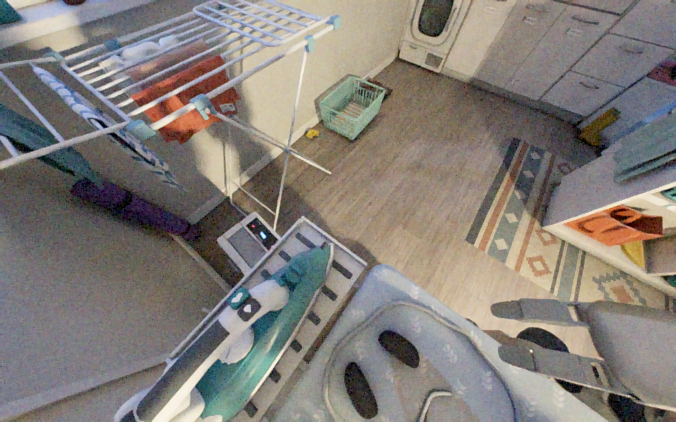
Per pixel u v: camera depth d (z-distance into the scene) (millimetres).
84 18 577
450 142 1754
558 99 1792
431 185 1533
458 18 1817
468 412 253
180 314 636
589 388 399
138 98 493
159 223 1033
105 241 683
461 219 1400
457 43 1937
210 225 1351
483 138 1784
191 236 1254
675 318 160
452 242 1319
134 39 697
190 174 1142
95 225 723
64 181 753
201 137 1074
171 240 1155
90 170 503
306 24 662
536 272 1230
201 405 201
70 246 547
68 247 539
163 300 635
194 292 824
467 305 1141
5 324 309
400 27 2104
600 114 1713
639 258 1146
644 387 151
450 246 1306
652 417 333
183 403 184
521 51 1716
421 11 1916
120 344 413
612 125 1717
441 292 1172
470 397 260
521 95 1974
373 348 283
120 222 886
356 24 1545
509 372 272
